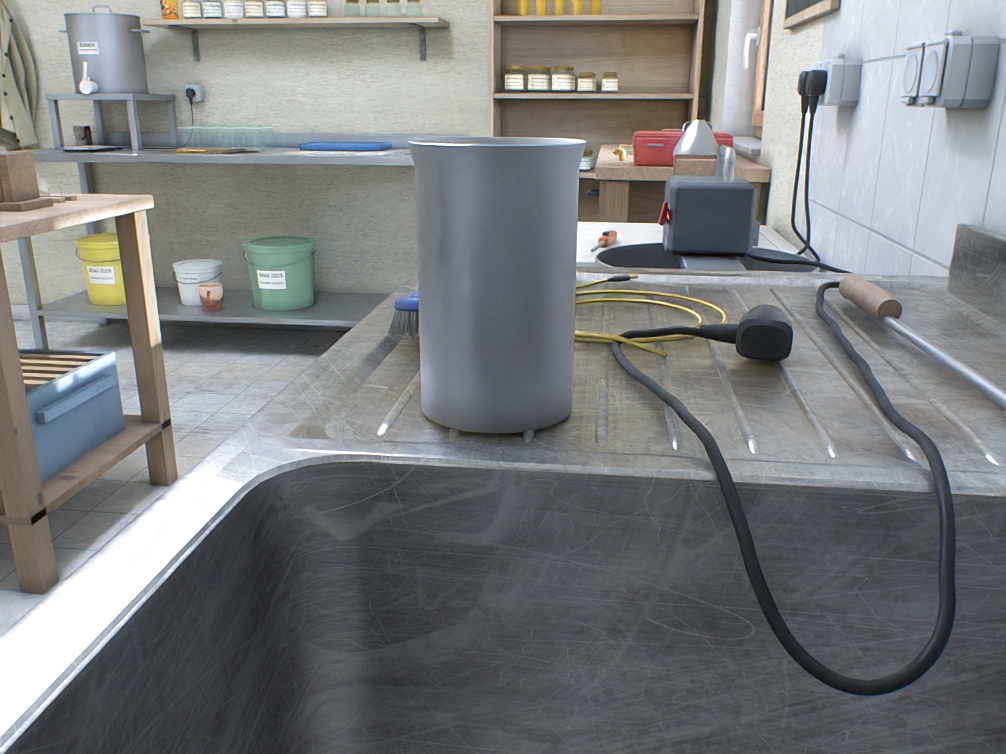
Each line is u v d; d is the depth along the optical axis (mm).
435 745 524
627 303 871
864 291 812
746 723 493
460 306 505
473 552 486
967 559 451
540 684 503
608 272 995
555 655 497
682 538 468
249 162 3448
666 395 557
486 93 3830
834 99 1427
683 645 485
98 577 355
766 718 490
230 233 4178
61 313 3790
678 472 461
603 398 584
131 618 335
